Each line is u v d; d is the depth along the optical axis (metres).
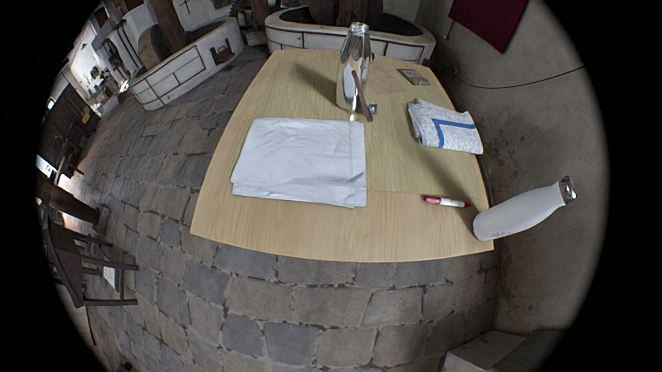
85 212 0.562
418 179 0.338
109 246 0.738
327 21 1.699
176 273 0.819
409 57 1.204
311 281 0.873
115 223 0.896
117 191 1.055
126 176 1.138
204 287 0.808
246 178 0.326
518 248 0.661
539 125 0.494
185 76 1.490
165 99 1.549
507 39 0.483
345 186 0.323
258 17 1.726
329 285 0.868
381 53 1.155
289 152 0.351
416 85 0.493
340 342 0.706
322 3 1.424
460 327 0.660
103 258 0.543
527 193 0.151
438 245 0.280
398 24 1.712
